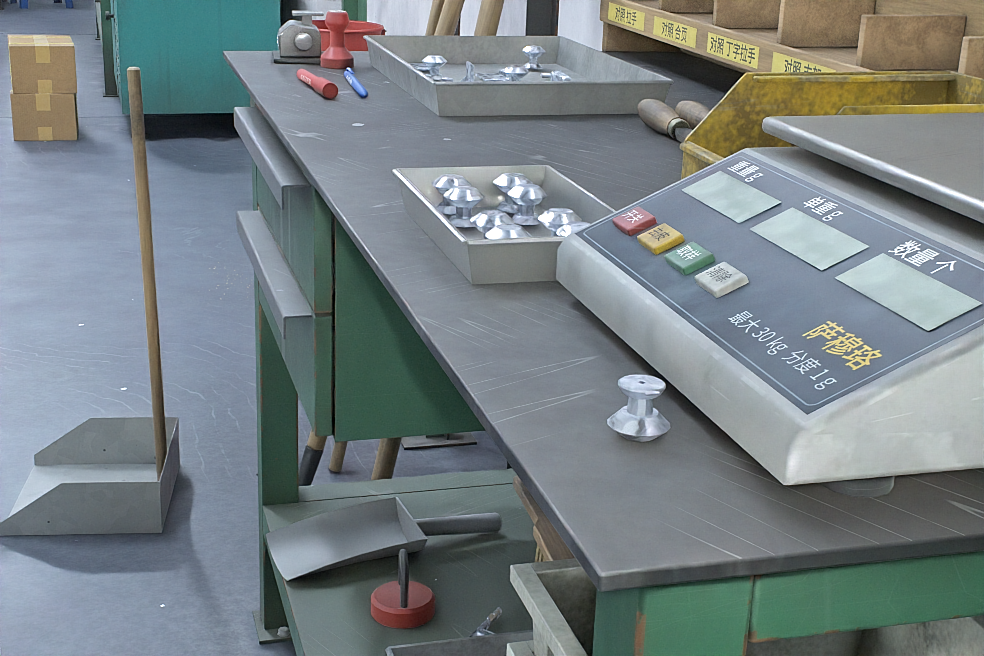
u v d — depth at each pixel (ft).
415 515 6.232
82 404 9.050
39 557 7.111
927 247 2.115
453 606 5.491
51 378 9.466
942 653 3.572
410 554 5.884
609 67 5.275
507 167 3.416
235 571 7.040
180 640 6.416
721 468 1.994
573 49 5.656
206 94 17.116
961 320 1.902
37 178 14.992
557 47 5.824
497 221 2.940
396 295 2.741
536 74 5.527
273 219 5.330
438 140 4.203
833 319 2.033
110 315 10.765
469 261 2.775
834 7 4.741
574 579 3.633
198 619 6.594
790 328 2.057
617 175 3.827
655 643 1.863
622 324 2.391
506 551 5.941
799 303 2.113
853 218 2.294
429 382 4.640
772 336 2.057
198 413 8.975
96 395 9.205
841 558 1.777
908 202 2.341
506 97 4.622
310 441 7.533
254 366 9.823
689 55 6.264
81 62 22.857
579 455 2.019
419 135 4.267
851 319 2.014
